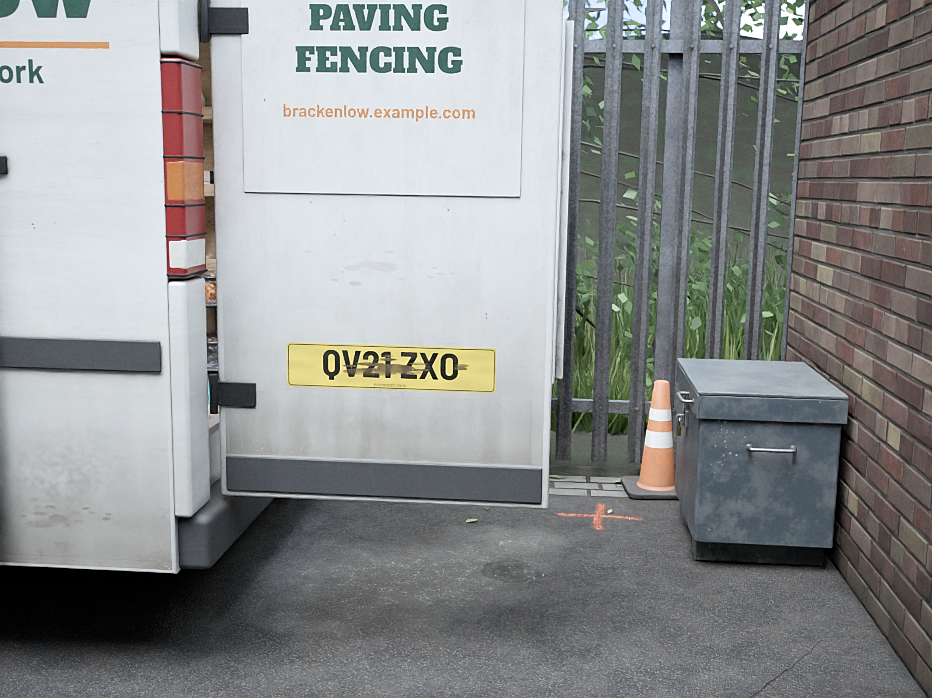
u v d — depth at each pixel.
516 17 2.432
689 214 4.360
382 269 2.561
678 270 4.403
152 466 2.534
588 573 3.441
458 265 2.542
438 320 2.568
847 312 3.482
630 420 4.526
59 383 2.521
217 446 2.861
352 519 3.949
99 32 2.376
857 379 3.334
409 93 2.483
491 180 2.498
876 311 3.159
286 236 2.570
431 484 2.631
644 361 4.474
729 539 3.465
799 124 4.262
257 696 2.599
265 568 3.434
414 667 2.760
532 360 2.563
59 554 2.593
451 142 2.492
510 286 2.538
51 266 2.476
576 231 4.418
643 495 4.233
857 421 3.338
